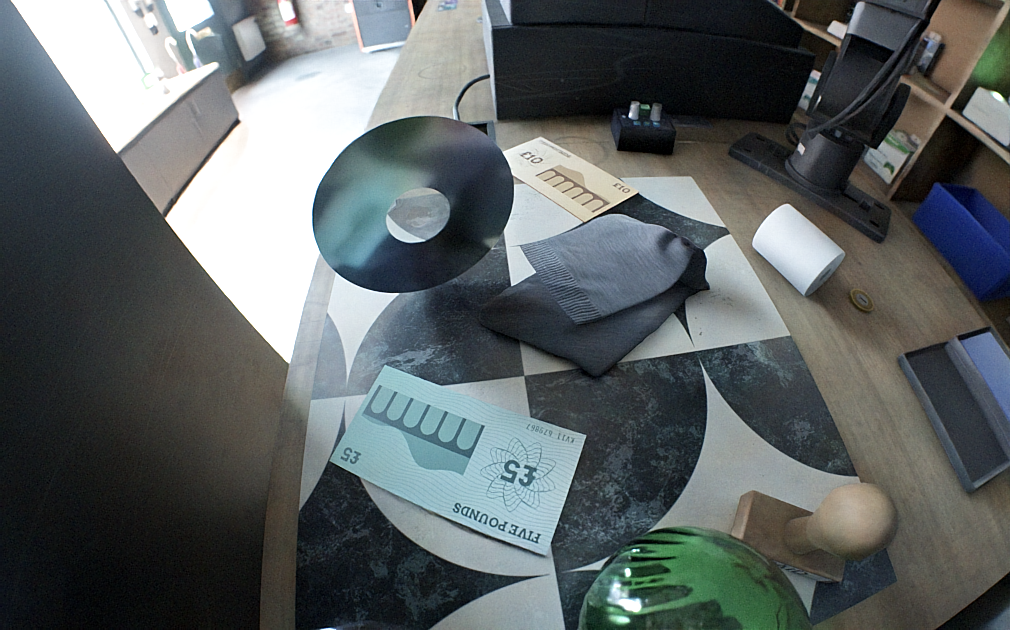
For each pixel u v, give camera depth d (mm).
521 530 172
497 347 233
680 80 389
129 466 160
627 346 231
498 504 179
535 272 268
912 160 978
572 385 219
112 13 1542
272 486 178
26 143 101
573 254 273
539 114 408
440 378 220
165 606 155
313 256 1578
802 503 177
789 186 347
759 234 264
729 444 198
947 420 197
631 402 213
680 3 322
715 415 208
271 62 3668
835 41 1142
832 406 210
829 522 117
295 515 171
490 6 399
